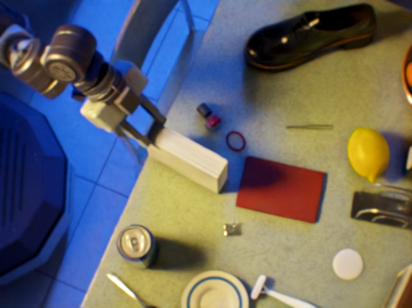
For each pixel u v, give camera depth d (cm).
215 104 142.2
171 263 134.1
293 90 142.7
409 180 137.5
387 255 133.7
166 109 173.8
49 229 192.9
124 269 134.0
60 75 112.4
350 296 131.9
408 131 140.1
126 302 132.3
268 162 138.0
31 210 187.9
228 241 135.1
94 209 213.6
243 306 130.3
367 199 136.3
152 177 138.5
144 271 133.8
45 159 191.8
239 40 145.7
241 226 135.8
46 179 191.1
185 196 137.4
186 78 143.7
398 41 145.2
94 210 213.6
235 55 144.8
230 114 141.6
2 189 189.5
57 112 221.8
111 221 212.6
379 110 141.3
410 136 139.8
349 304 131.5
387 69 143.6
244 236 135.3
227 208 136.7
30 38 129.2
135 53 148.5
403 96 142.0
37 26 229.8
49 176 192.2
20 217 187.4
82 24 229.6
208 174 126.1
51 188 192.1
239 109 141.8
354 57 144.4
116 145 218.7
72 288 207.5
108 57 226.3
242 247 134.7
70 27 111.7
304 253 134.2
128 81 118.8
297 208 135.5
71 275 208.5
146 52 154.4
